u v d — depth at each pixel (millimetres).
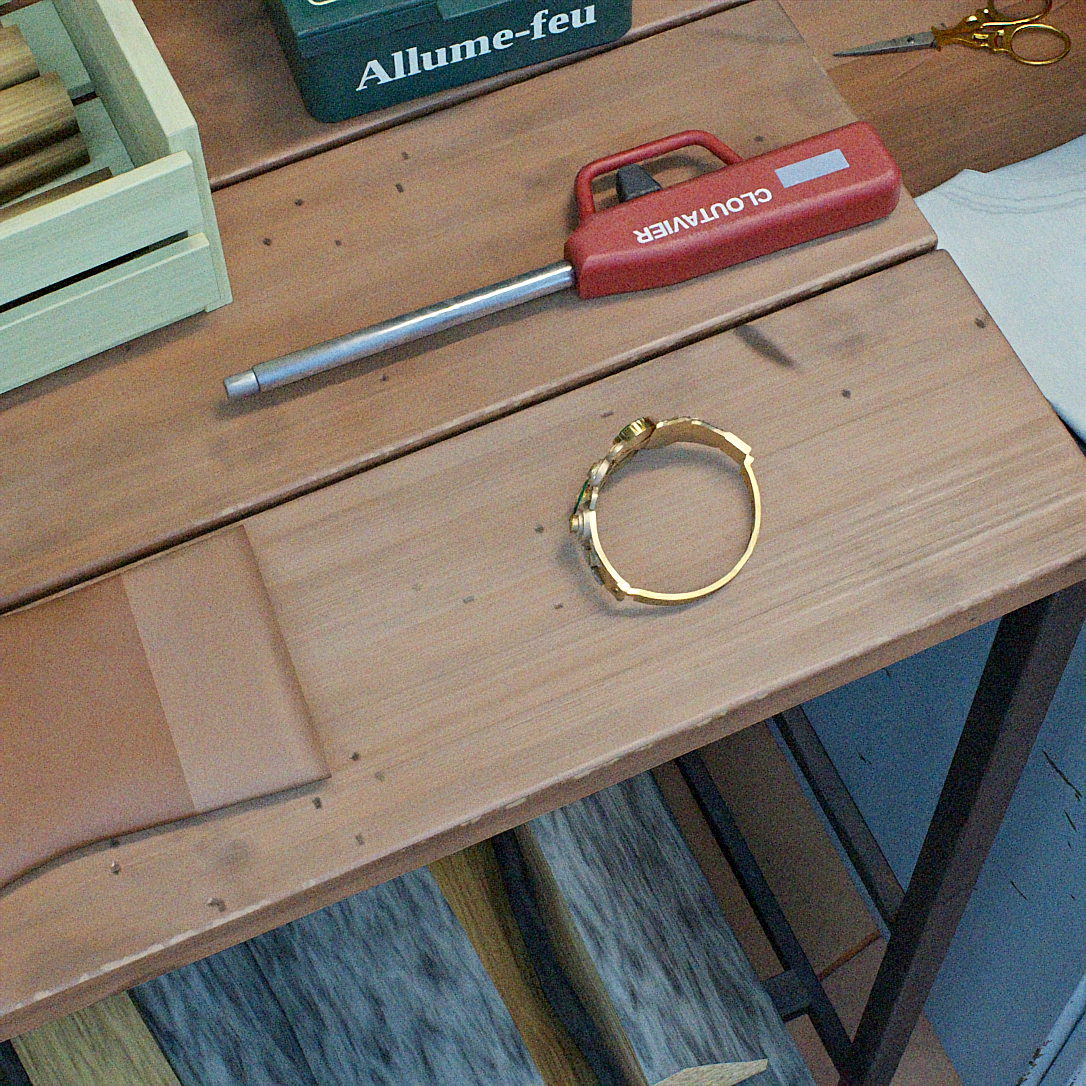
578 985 1178
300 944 1132
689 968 1152
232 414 729
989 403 731
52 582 700
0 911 645
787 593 696
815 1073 1332
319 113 782
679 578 699
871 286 754
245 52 806
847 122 789
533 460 720
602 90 796
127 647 674
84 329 715
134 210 682
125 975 643
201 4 818
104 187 672
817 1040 1342
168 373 737
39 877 651
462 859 1210
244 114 792
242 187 776
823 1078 1330
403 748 671
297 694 669
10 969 637
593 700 679
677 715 676
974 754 853
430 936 1135
